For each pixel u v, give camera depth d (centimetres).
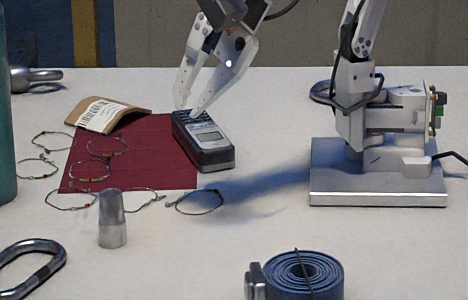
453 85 162.7
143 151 142.6
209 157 135.8
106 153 142.2
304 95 159.9
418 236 120.9
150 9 307.8
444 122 150.0
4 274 114.8
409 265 115.3
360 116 129.3
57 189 132.9
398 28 307.5
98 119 149.3
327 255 110.7
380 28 307.6
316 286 105.5
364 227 123.0
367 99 128.4
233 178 135.0
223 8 113.6
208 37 122.4
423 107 130.2
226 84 122.2
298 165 138.1
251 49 121.6
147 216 126.2
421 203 126.9
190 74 123.1
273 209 127.3
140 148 143.5
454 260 116.1
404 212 126.2
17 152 143.0
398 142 132.0
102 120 148.9
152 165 138.7
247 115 153.3
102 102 152.5
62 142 145.7
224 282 112.7
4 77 126.2
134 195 131.1
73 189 132.8
